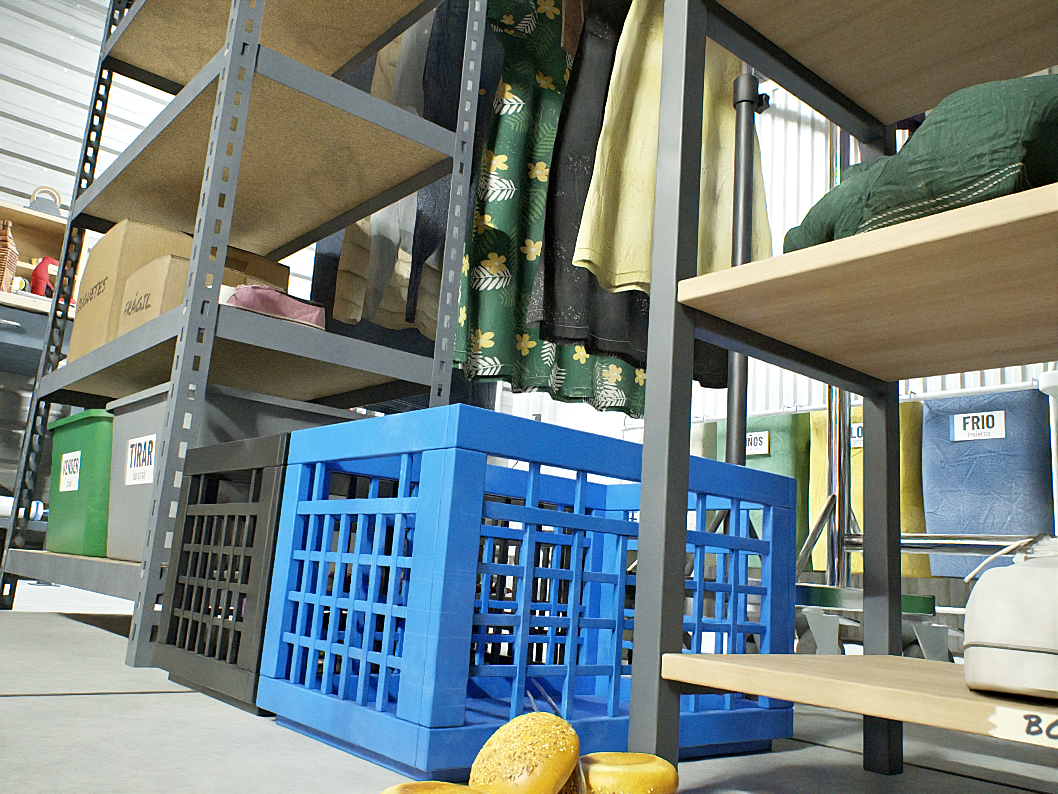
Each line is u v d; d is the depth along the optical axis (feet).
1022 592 1.456
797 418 10.493
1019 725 1.373
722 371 5.732
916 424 9.533
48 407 6.109
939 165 1.683
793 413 10.309
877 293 1.933
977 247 1.648
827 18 2.365
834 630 4.811
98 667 3.444
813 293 1.965
